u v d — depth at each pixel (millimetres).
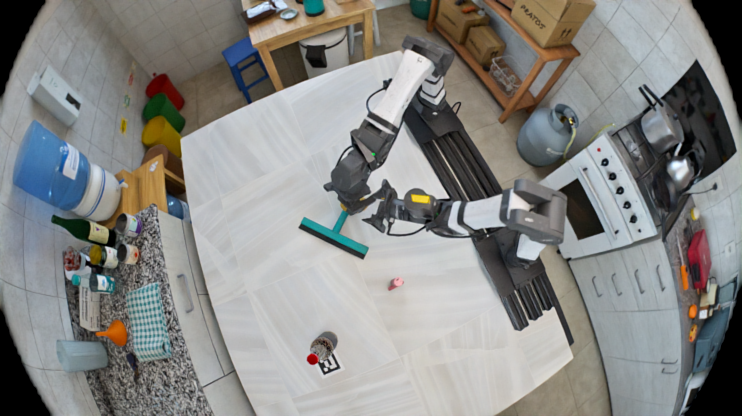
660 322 736
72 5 601
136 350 597
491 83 1825
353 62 2070
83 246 795
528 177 1727
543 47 1193
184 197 1723
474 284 797
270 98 1036
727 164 398
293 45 2167
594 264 1221
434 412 672
